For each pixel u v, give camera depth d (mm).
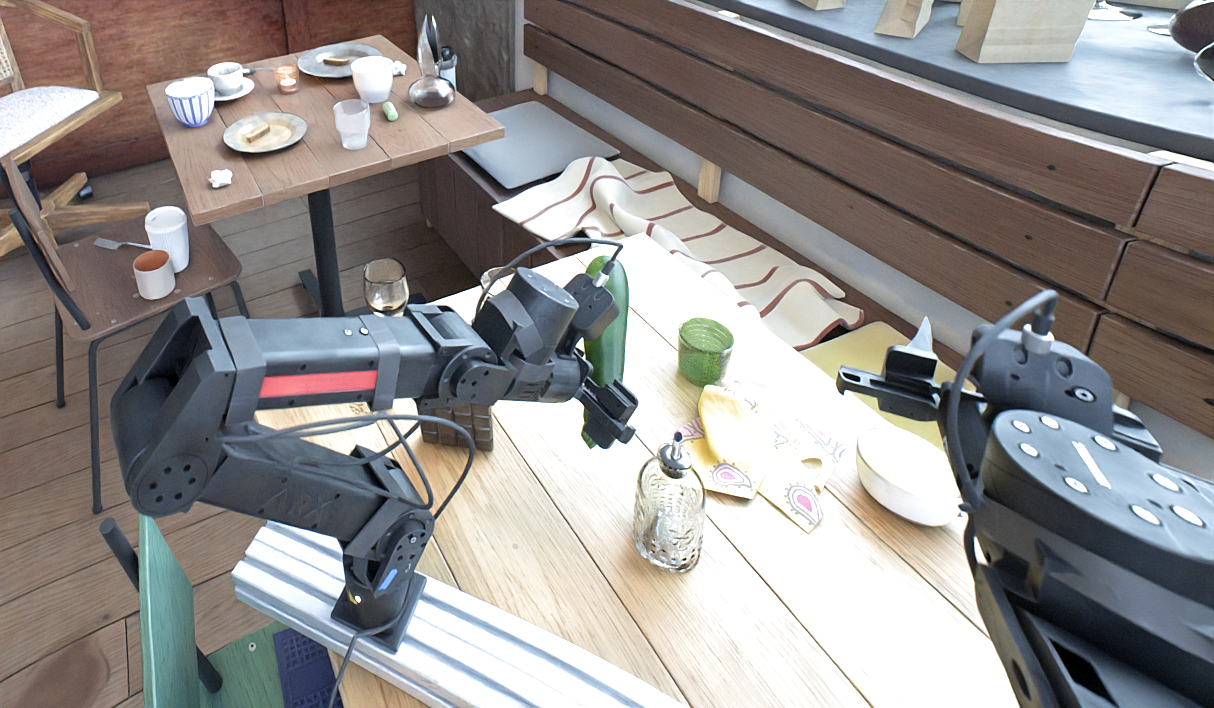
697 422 931
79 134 3044
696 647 714
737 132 1726
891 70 1414
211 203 1474
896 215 1403
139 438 522
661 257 1223
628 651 713
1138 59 1301
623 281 842
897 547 790
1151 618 441
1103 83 1232
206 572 1566
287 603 735
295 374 558
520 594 763
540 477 881
